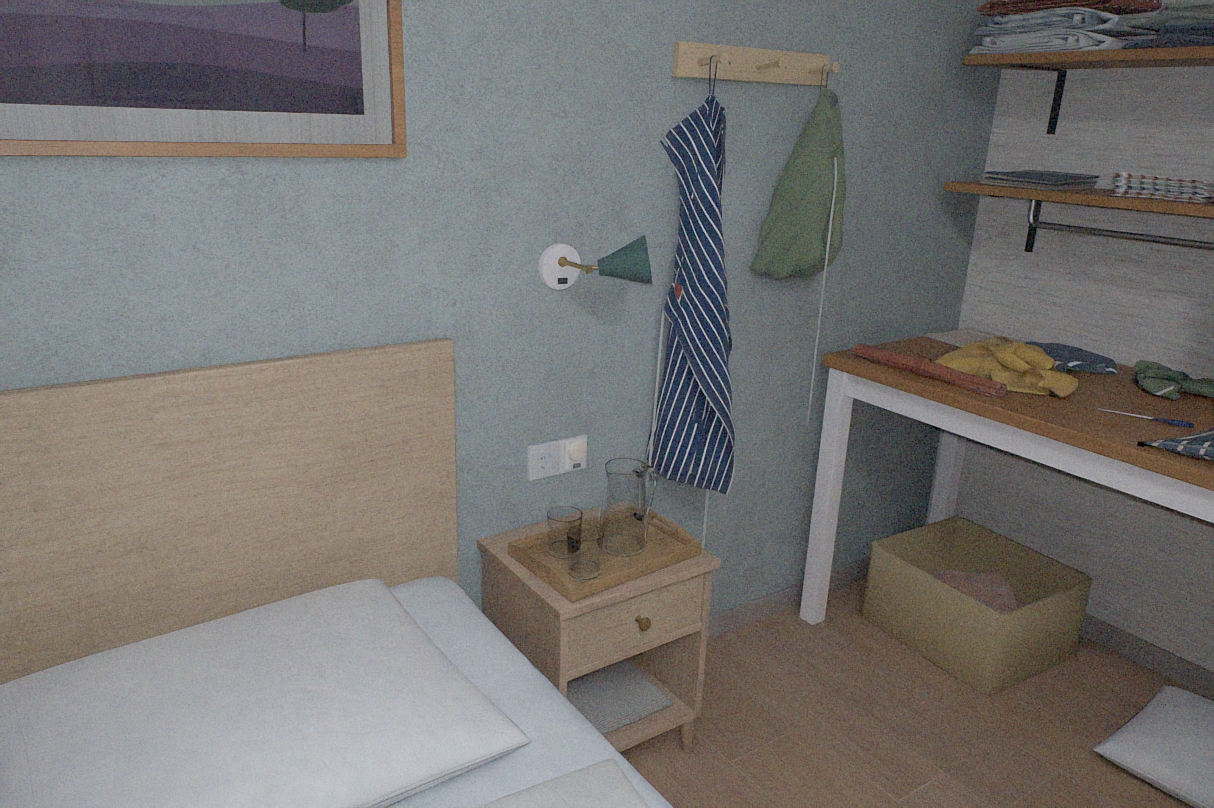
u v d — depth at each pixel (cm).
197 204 141.2
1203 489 164.3
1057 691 227.6
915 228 246.6
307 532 163.2
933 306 261.6
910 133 234.2
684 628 186.5
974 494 276.0
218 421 148.4
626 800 110.9
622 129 182.7
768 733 208.0
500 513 192.3
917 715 216.3
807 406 241.5
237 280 147.8
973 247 263.7
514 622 182.2
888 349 238.7
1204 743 194.3
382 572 174.7
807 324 232.1
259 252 148.6
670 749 201.6
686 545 187.7
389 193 158.4
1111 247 231.3
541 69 168.6
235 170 143.0
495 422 185.0
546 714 136.9
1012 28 220.0
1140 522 235.7
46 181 129.1
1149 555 235.1
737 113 198.9
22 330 132.5
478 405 181.4
